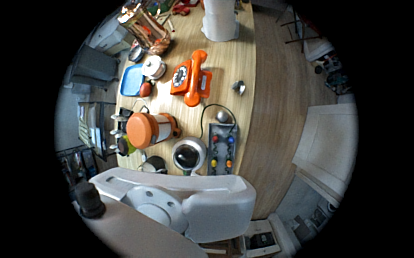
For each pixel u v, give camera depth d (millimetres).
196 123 370
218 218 52
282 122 1000
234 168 376
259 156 1086
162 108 378
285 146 1029
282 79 925
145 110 389
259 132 1052
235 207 54
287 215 1157
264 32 834
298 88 902
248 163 1113
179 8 249
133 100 391
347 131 273
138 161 431
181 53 339
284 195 1107
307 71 825
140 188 56
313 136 745
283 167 1063
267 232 869
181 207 56
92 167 1452
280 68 905
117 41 690
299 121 961
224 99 348
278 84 944
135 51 340
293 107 953
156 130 240
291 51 819
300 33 651
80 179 1034
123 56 1116
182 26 315
